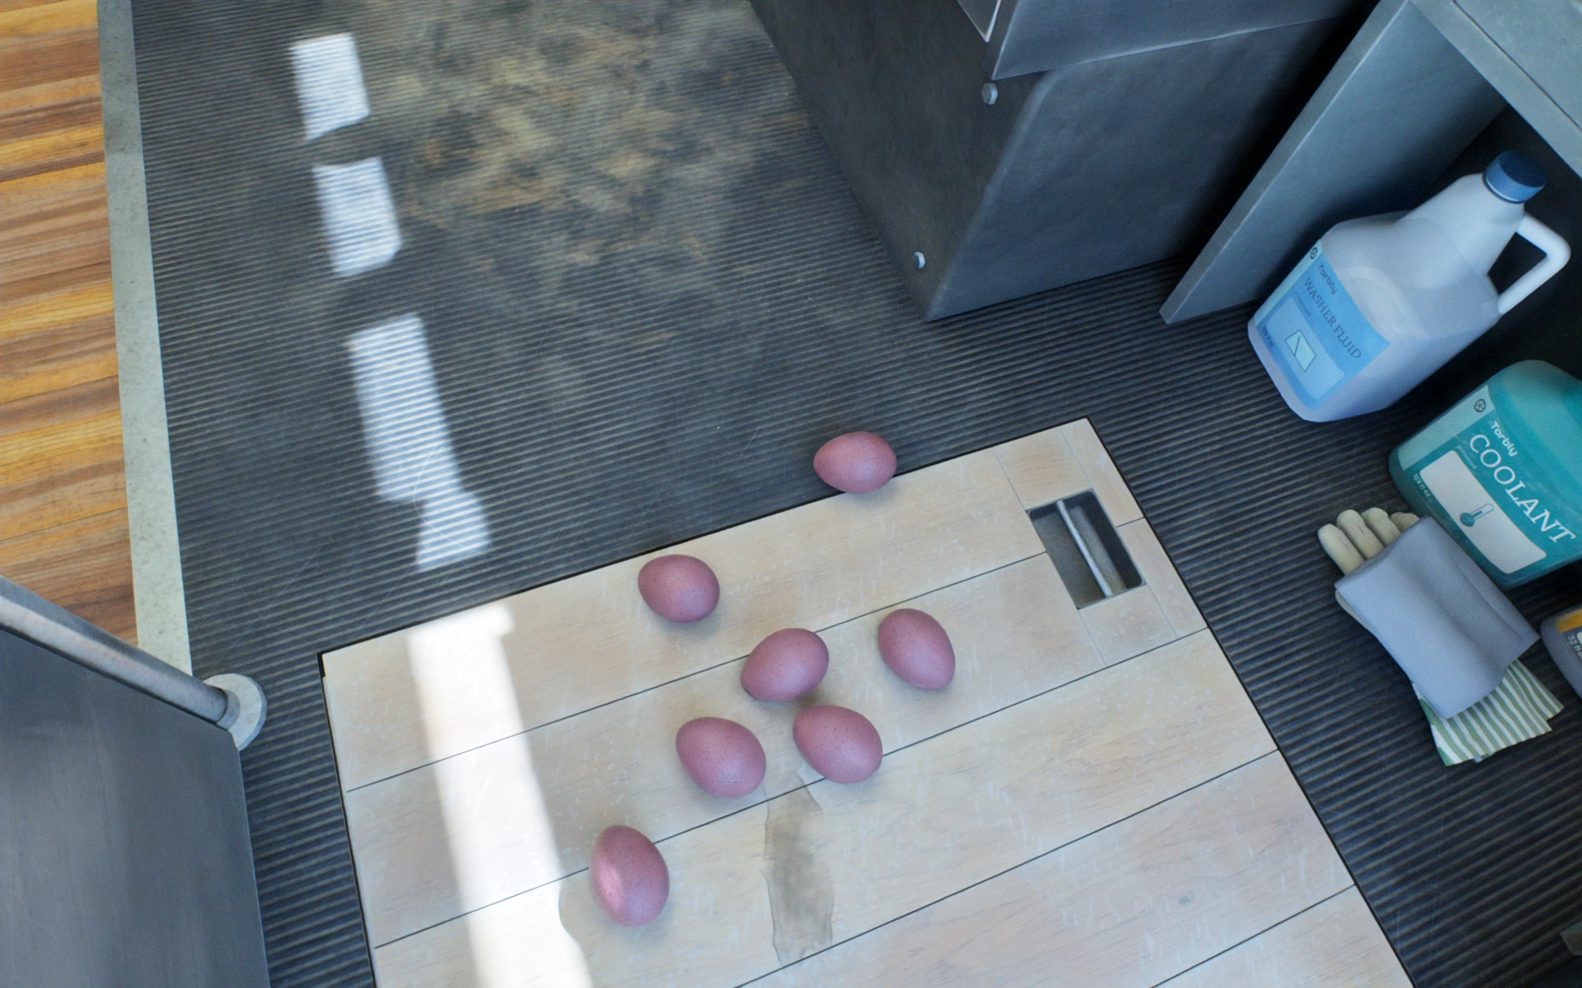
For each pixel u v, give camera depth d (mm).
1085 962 710
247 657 761
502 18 1143
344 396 881
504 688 768
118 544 796
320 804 715
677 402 909
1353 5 743
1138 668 823
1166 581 865
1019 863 739
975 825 750
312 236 964
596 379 913
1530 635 841
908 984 693
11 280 909
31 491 811
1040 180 820
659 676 784
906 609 779
